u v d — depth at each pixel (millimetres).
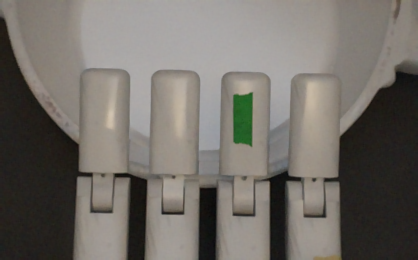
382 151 463
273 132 456
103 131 298
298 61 460
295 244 297
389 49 394
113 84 297
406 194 461
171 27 461
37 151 460
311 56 461
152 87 299
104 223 297
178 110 298
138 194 459
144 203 458
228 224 298
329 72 458
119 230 296
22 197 458
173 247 295
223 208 299
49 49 424
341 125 388
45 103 386
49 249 455
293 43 461
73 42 458
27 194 458
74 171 460
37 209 457
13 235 456
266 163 301
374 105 465
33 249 455
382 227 459
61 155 460
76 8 460
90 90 297
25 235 456
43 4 425
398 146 464
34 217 457
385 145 463
